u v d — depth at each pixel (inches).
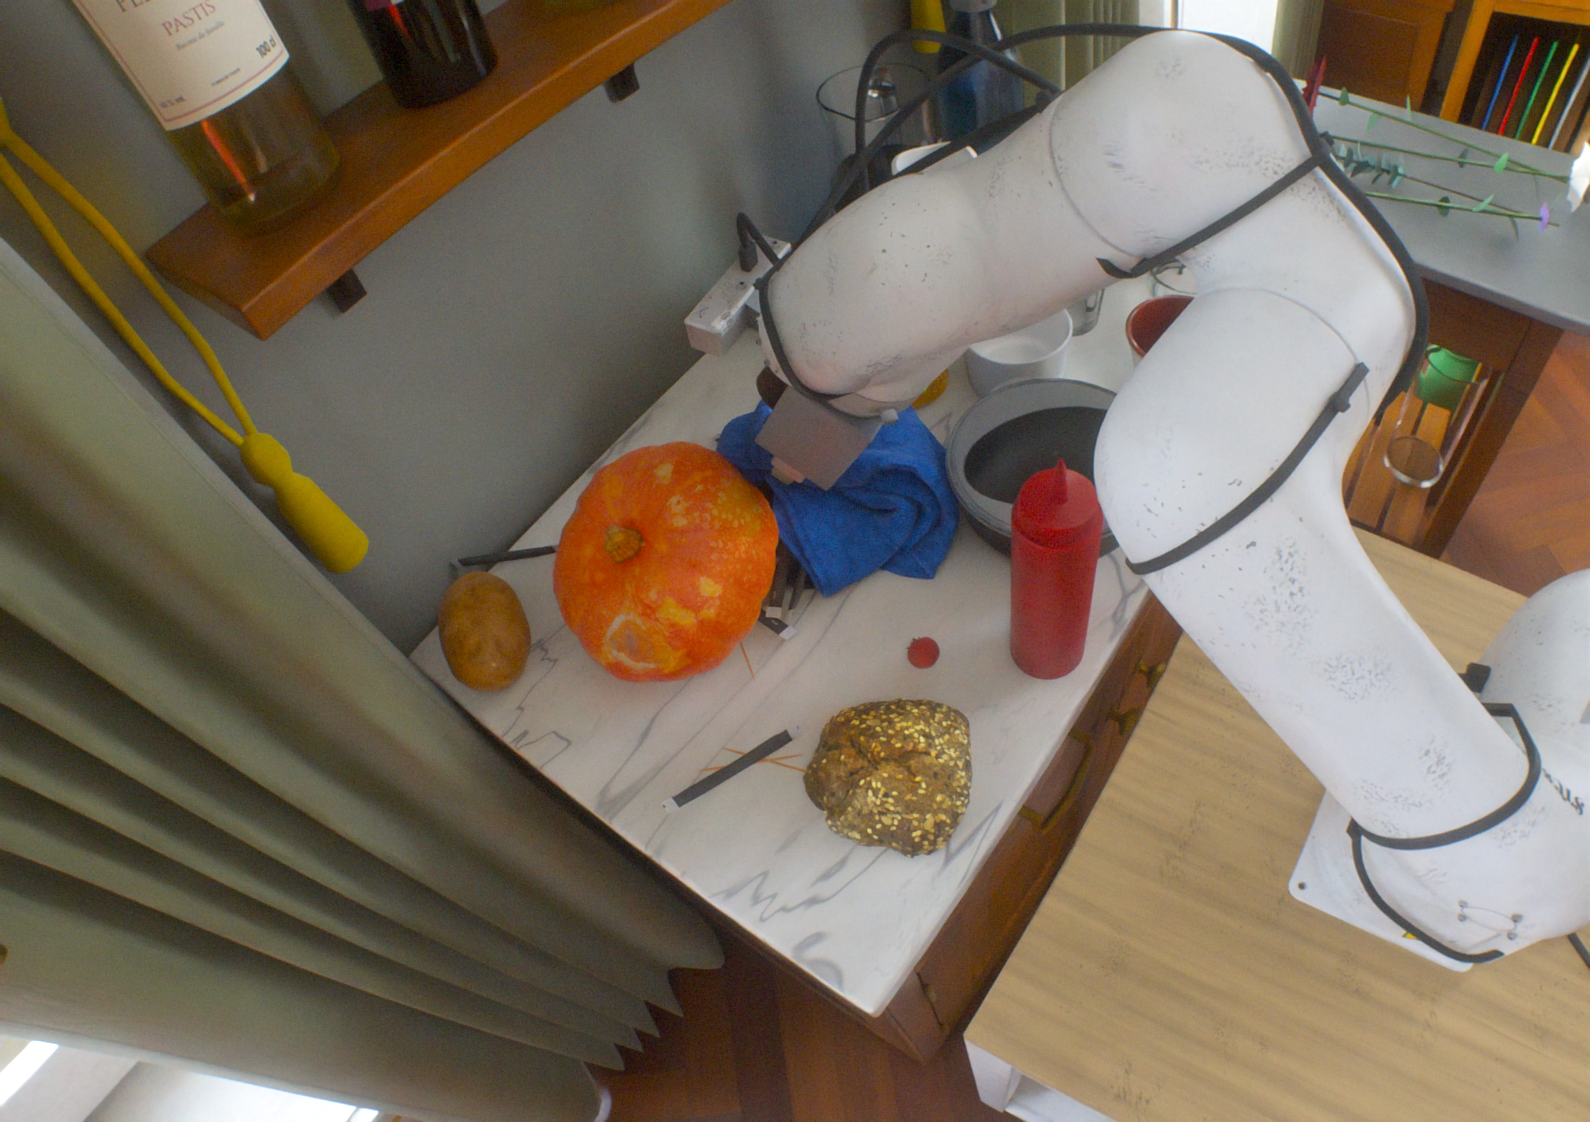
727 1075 48.76
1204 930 20.51
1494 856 10.28
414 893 30.13
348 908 27.32
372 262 24.75
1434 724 10.01
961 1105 45.82
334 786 25.05
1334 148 44.36
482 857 33.80
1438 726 10.01
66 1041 19.88
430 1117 34.98
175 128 15.38
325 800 23.82
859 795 23.68
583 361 33.39
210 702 20.39
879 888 23.34
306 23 19.95
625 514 26.20
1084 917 21.30
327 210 17.77
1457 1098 16.92
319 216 17.69
